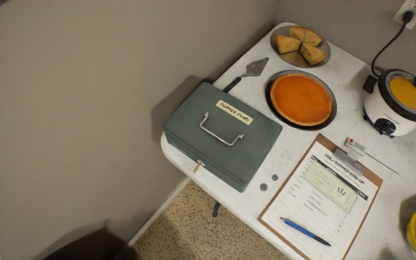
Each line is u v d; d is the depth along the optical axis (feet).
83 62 1.269
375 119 2.133
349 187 1.953
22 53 0.952
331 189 1.945
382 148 2.164
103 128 1.742
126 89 1.710
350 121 2.308
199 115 1.950
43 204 1.613
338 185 1.962
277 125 1.920
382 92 1.966
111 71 1.488
